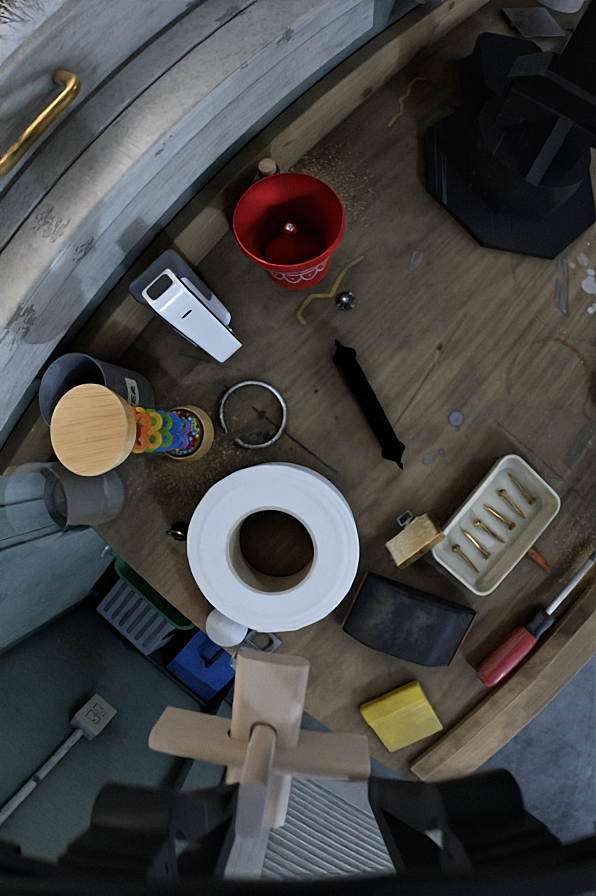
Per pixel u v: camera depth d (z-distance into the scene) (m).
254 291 0.458
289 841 0.885
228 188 0.395
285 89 0.334
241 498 0.407
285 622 0.404
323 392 0.453
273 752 0.132
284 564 0.458
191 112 0.241
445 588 0.442
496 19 0.422
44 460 0.476
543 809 1.278
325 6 0.232
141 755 0.926
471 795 0.079
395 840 0.104
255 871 0.724
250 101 0.316
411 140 0.439
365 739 0.153
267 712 0.144
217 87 0.239
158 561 0.471
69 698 0.927
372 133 0.444
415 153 0.439
